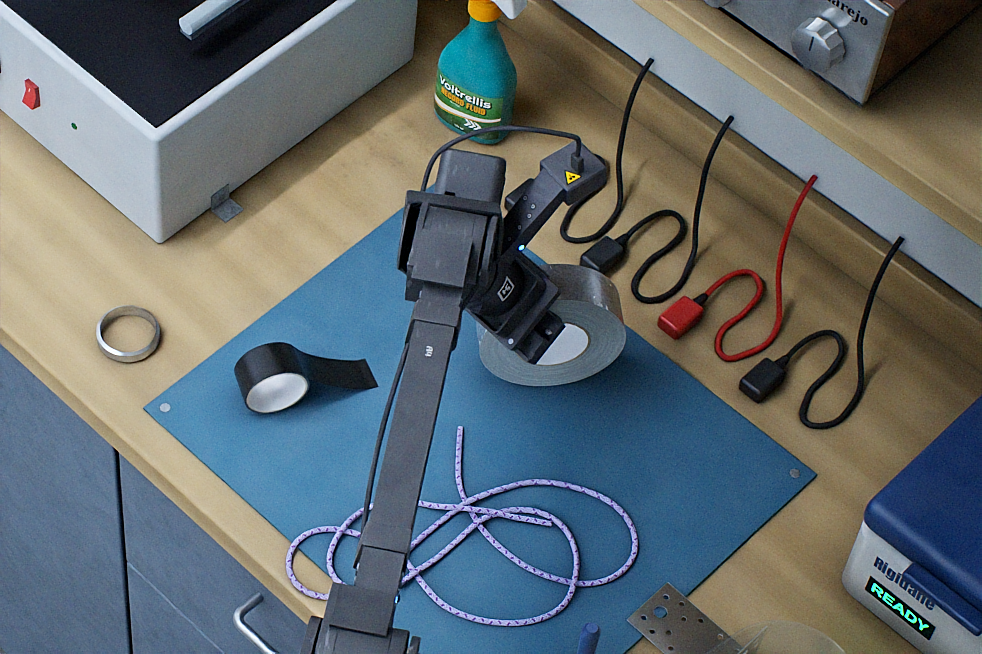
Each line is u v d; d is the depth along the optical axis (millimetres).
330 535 2199
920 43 1858
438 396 1916
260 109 2373
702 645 2134
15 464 2590
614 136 2482
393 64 2516
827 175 2260
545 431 2266
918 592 2080
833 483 2237
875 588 2126
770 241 2403
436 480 2234
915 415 2282
